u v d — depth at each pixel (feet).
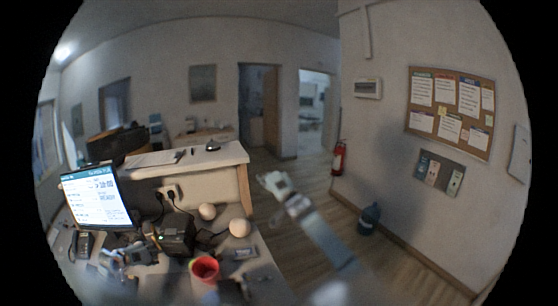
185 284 1.221
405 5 2.097
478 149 1.524
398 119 3.904
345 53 5.205
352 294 0.220
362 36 4.194
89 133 4.457
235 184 2.981
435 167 2.823
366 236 4.679
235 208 2.887
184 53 6.523
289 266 3.823
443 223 2.475
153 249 1.398
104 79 4.205
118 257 0.668
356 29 4.293
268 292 1.342
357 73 4.980
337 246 1.094
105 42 3.072
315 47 9.764
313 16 7.078
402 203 3.983
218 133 7.586
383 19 3.116
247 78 19.931
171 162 1.975
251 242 2.117
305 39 9.245
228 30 7.084
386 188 4.603
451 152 2.380
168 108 7.195
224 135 7.757
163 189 2.236
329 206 6.587
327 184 8.440
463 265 1.244
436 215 2.759
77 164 3.805
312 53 9.842
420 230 3.222
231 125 9.235
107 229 1.136
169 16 4.757
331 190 7.441
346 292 0.228
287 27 8.426
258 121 14.146
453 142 2.278
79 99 3.157
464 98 1.711
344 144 5.899
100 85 4.142
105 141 2.669
